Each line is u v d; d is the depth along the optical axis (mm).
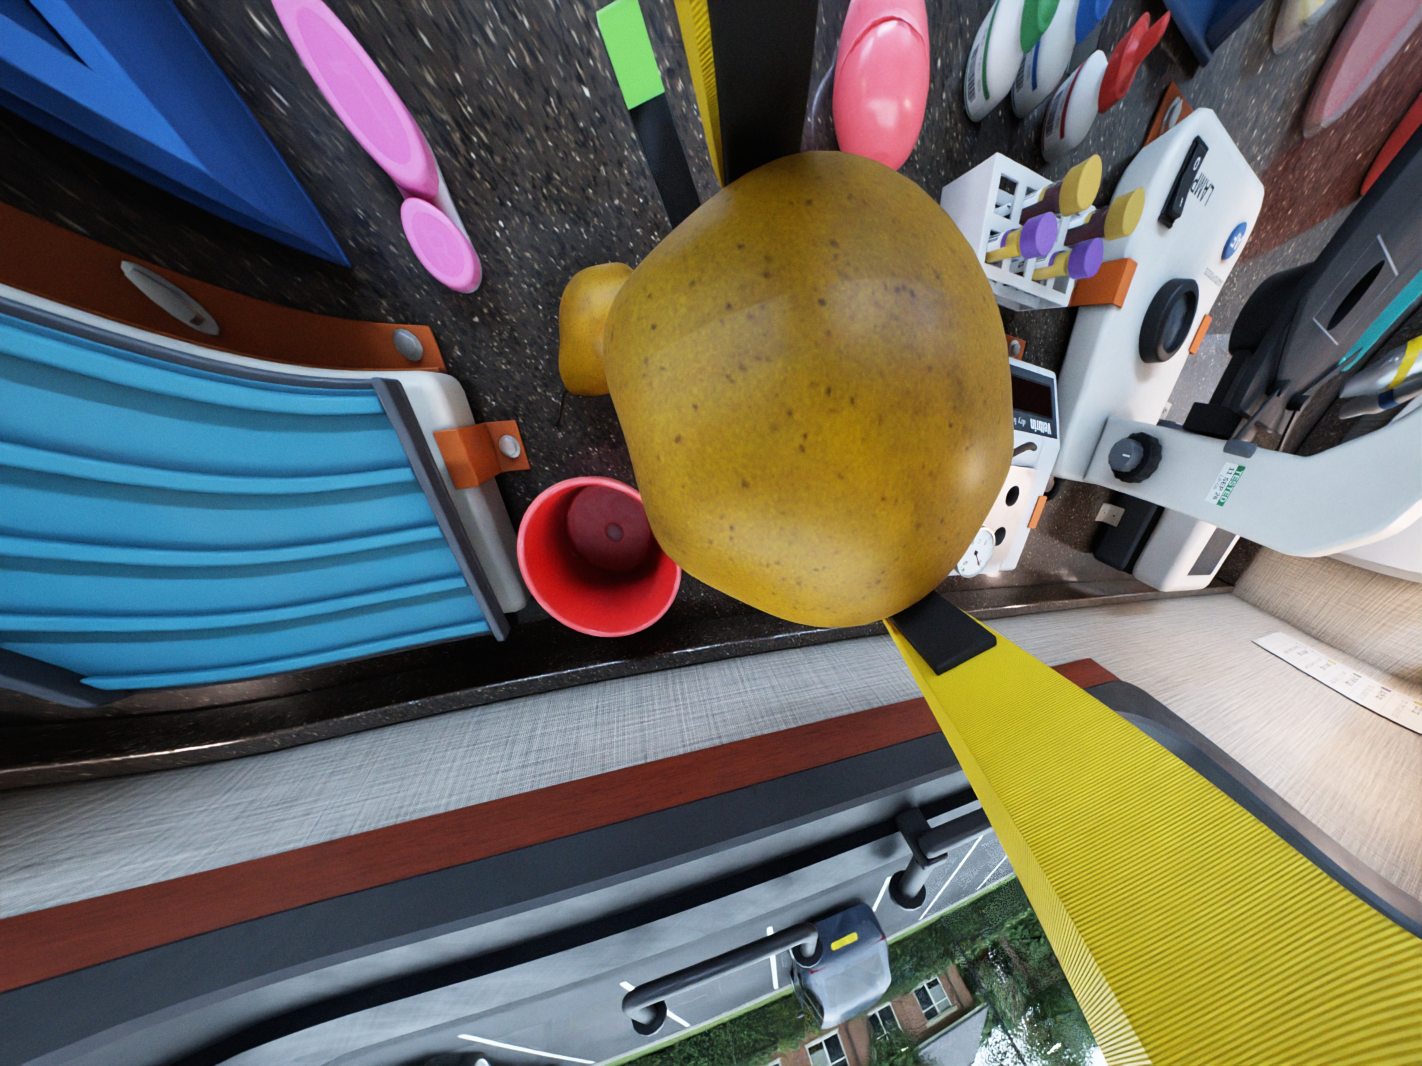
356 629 186
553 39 140
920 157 205
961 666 58
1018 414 294
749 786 246
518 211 162
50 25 115
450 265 157
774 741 282
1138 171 230
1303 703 432
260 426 126
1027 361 330
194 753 208
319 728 235
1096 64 188
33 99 118
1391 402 208
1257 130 264
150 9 118
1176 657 478
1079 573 590
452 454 183
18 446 115
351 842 186
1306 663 536
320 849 180
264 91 131
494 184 154
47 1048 118
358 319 162
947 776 274
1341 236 178
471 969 181
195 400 116
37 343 106
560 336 184
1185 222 246
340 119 135
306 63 125
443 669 291
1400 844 259
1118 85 183
